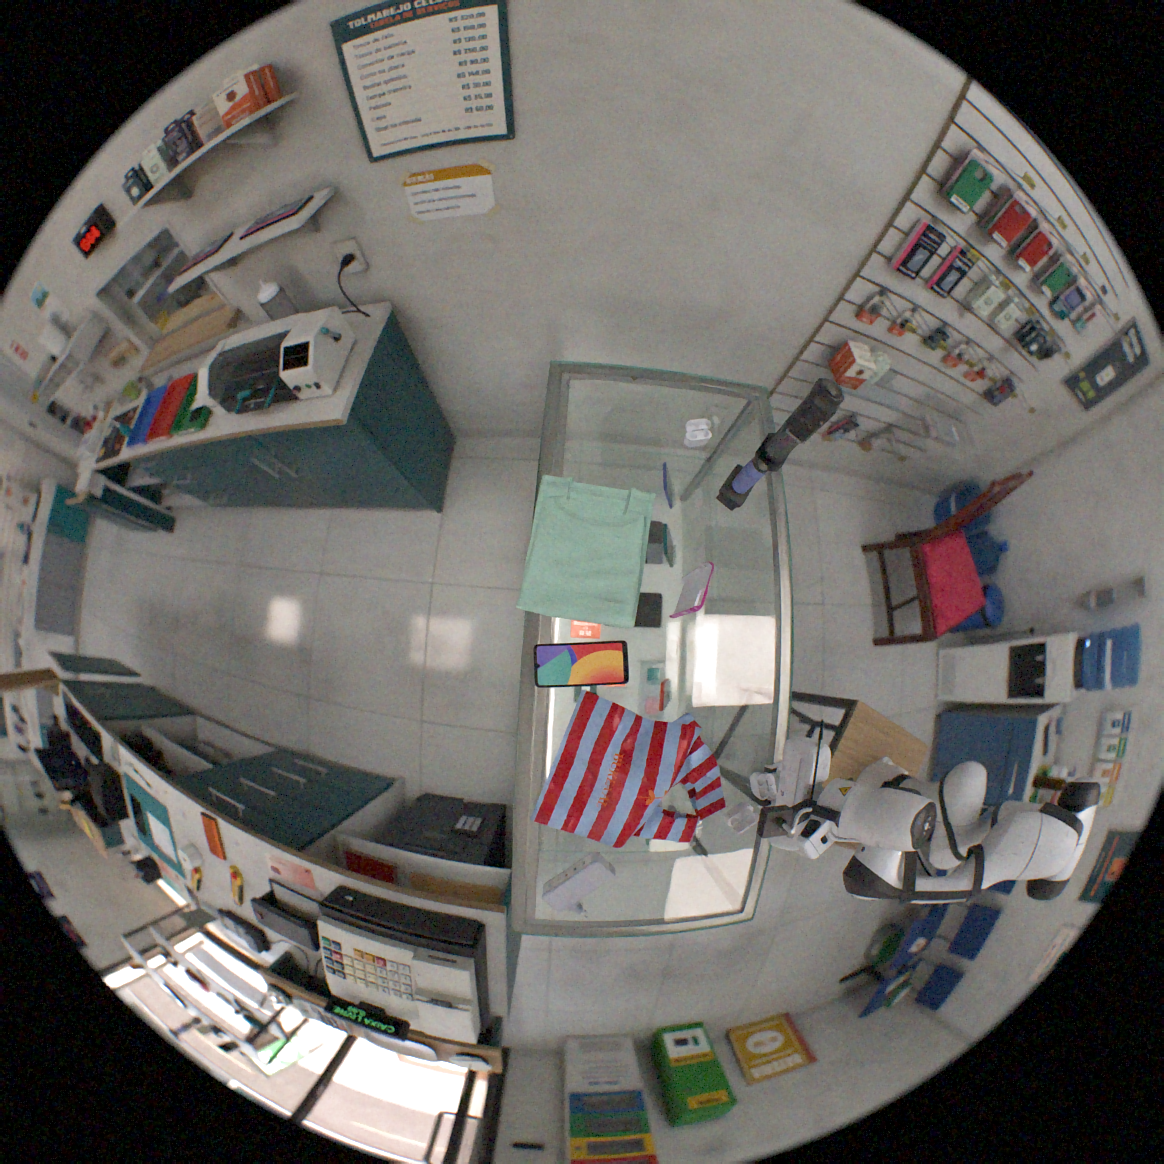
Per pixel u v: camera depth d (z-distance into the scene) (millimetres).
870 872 314
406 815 1148
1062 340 354
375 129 359
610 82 308
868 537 1706
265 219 452
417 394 1260
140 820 505
